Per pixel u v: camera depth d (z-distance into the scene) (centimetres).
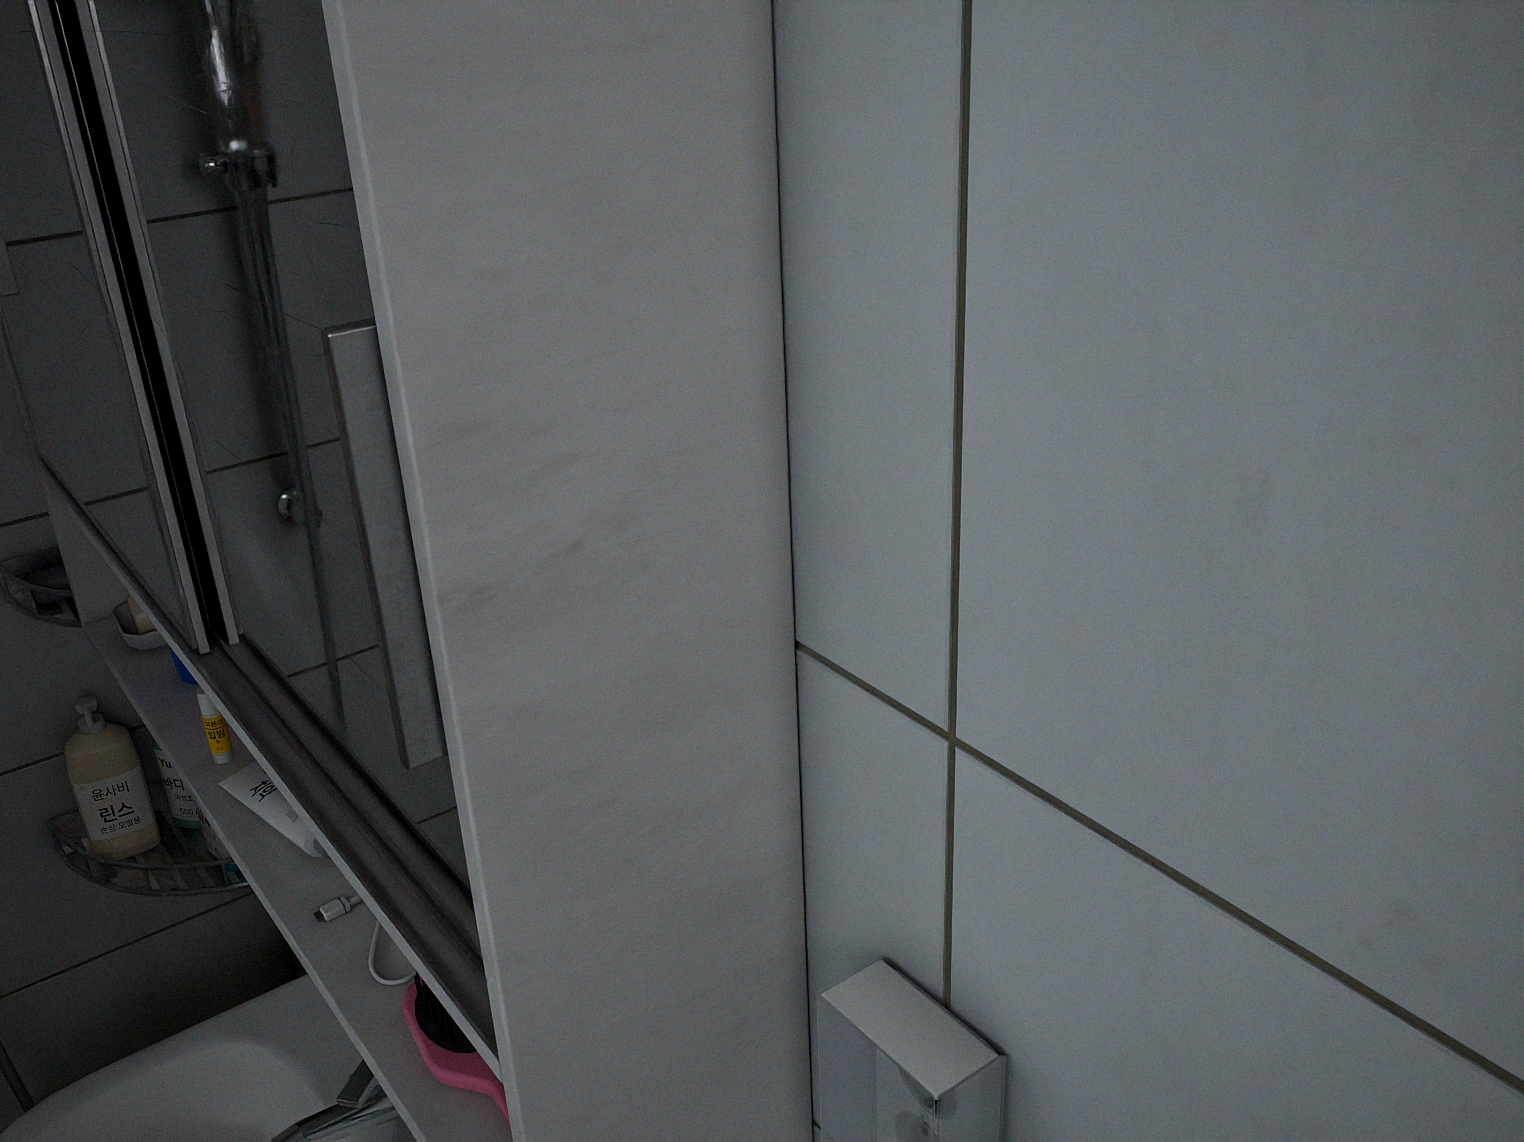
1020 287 45.8
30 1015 178.2
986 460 49.6
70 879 175.3
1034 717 51.6
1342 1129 45.3
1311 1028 45.0
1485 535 35.3
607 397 53.0
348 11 42.8
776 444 58.8
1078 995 54.4
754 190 53.9
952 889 59.3
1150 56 39.2
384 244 45.9
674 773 61.7
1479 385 34.3
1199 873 47.1
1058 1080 57.1
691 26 49.9
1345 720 40.4
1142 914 50.0
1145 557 44.8
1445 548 36.3
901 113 47.9
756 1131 73.9
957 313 48.8
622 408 53.6
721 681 61.5
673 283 53.1
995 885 56.7
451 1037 86.5
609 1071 65.6
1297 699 41.6
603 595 56.1
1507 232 32.7
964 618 53.2
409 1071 86.2
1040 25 42.0
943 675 55.3
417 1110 83.4
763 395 57.5
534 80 47.1
